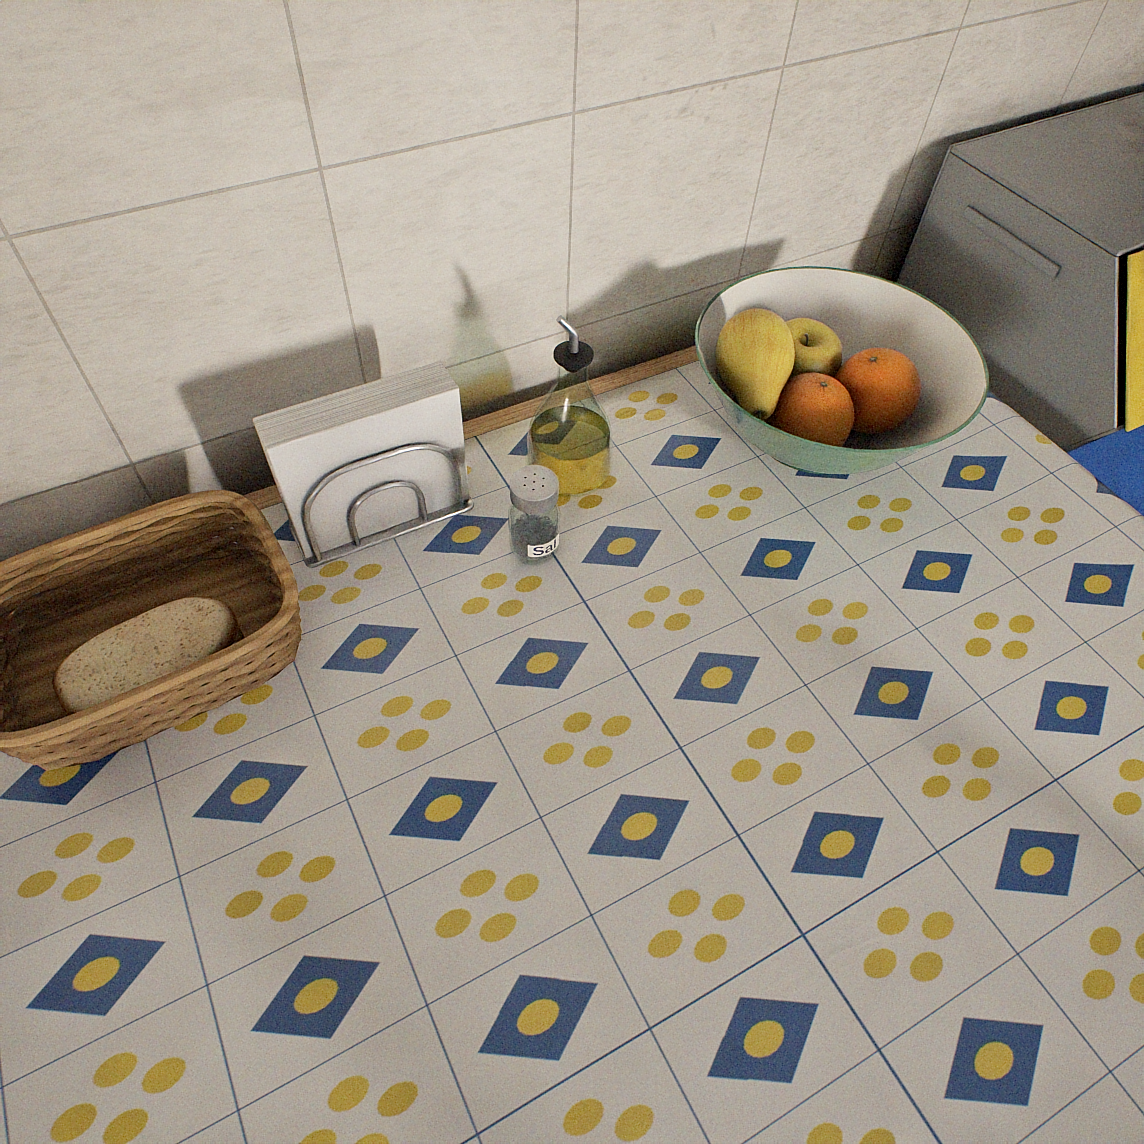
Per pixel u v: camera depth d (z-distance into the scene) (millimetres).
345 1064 473
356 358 709
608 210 723
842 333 813
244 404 690
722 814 567
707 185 755
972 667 643
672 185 736
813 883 541
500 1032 485
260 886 531
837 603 676
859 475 764
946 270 895
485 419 796
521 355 796
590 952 512
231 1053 475
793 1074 476
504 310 748
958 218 859
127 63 486
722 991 501
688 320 872
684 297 845
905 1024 493
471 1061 476
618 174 701
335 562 688
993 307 860
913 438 740
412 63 560
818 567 698
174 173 539
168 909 521
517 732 600
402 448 639
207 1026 483
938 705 623
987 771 592
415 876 537
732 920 526
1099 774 593
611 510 730
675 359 858
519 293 742
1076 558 711
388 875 537
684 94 676
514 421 796
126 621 604
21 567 602
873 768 591
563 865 544
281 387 695
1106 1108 470
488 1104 464
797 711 616
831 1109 466
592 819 563
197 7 482
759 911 530
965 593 686
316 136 564
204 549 673
